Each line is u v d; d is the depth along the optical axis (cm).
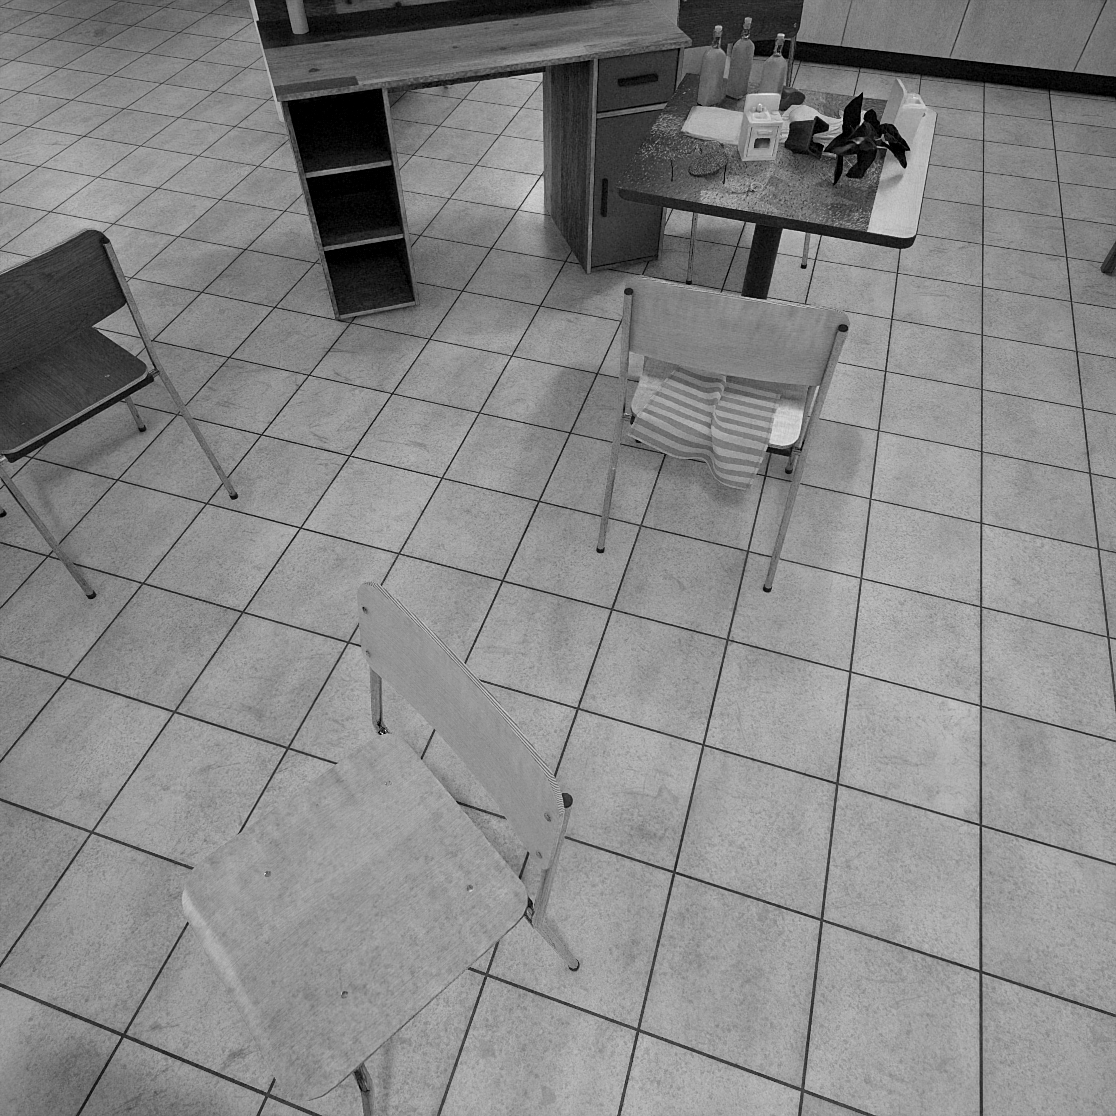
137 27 456.2
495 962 158.8
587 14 263.6
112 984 156.7
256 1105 144.6
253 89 406.2
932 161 358.3
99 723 190.9
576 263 309.9
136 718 191.6
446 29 256.1
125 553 222.5
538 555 221.7
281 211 333.9
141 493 236.4
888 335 281.6
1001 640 204.4
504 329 284.5
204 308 292.5
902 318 287.6
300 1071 109.7
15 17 465.1
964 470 241.2
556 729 189.5
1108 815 176.6
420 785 134.1
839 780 181.6
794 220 188.0
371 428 253.3
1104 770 183.0
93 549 223.5
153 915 164.4
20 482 239.2
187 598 213.1
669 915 164.1
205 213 333.0
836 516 230.1
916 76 413.2
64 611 210.7
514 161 359.8
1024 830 174.6
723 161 198.4
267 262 310.8
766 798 179.1
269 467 242.8
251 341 280.6
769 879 168.4
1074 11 373.4
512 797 106.8
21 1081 147.1
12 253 314.7
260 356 275.5
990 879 168.3
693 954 159.6
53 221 329.2
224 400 261.6
